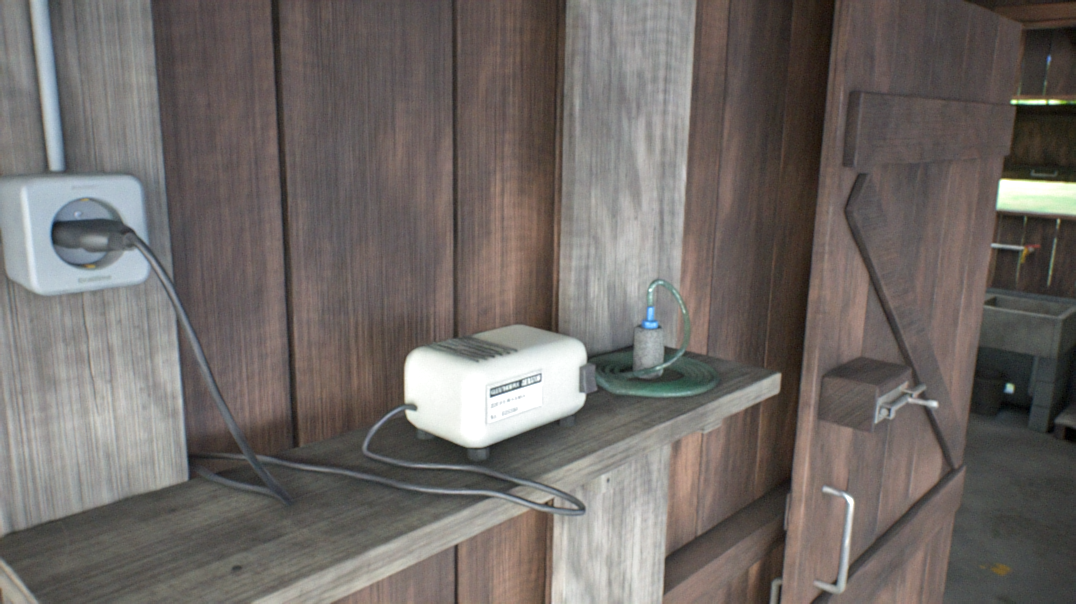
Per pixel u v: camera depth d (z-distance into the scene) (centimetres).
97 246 44.0
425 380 62.8
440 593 90.3
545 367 64.7
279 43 66.8
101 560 47.4
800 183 136.9
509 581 98.5
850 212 116.6
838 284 120.5
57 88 48.4
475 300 86.9
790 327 143.0
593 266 87.8
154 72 52.2
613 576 100.4
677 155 95.8
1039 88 525.0
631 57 86.7
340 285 74.4
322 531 51.1
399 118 76.1
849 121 112.8
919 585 181.7
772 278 135.2
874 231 122.8
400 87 75.6
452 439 62.3
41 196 44.6
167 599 43.7
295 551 48.8
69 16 48.3
